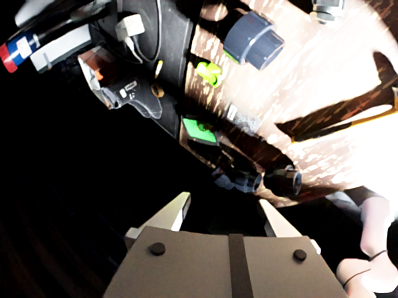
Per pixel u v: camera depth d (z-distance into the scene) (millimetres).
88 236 2210
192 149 807
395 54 148
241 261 53
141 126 3326
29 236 674
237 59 234
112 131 3202
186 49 375
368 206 554
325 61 236
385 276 317
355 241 2064
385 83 194
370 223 495
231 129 531
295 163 487
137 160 3328
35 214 1056
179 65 434
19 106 1449
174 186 4074
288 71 292
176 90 537
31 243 662
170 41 371
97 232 2820
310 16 170
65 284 759
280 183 447
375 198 538
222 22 196
